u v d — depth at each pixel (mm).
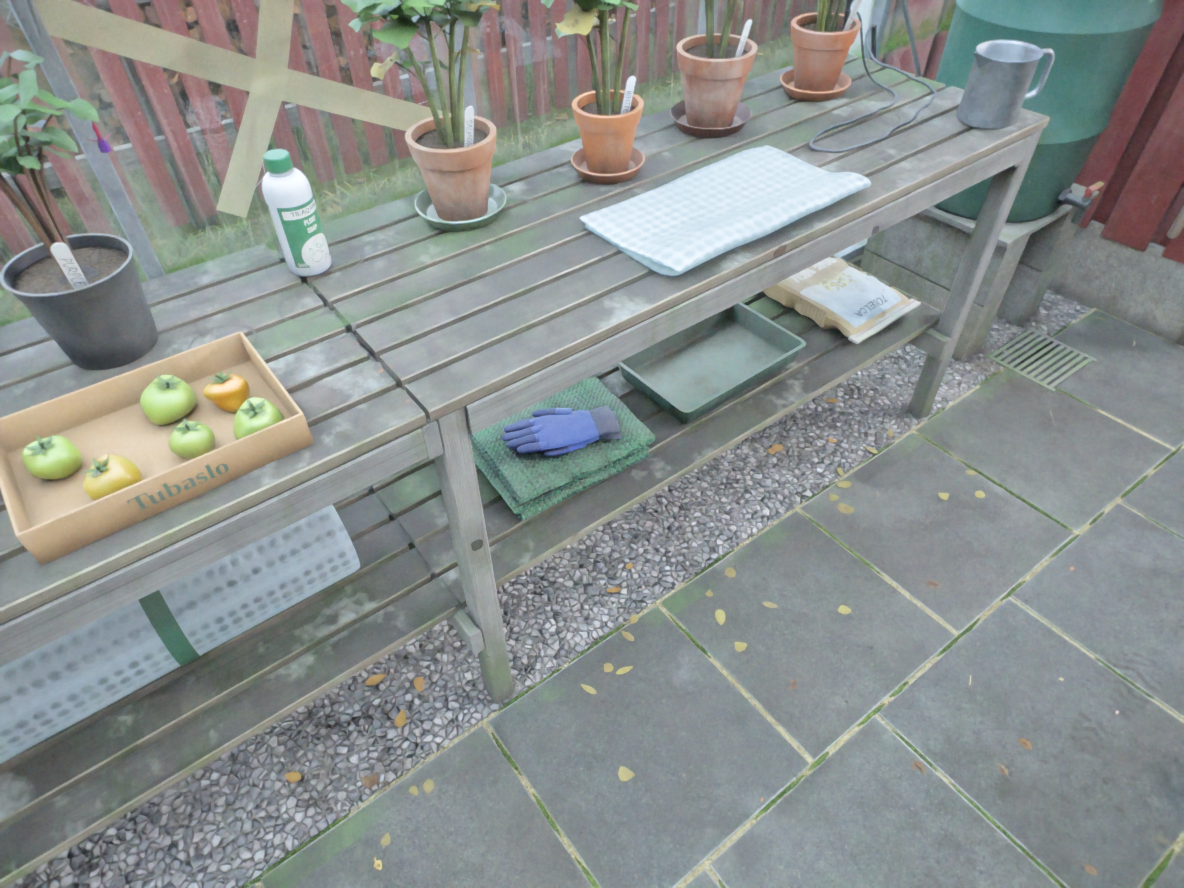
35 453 895
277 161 1117
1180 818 1398
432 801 1434
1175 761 1468
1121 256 2367
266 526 943
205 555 913
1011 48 1552
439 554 1464
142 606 1195
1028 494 1934
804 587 1749
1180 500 1912
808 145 1556
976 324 2216
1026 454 2032
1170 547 1813
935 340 1952
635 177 1457
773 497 1941
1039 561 1790
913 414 2141
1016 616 1688
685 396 1768
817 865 1347
